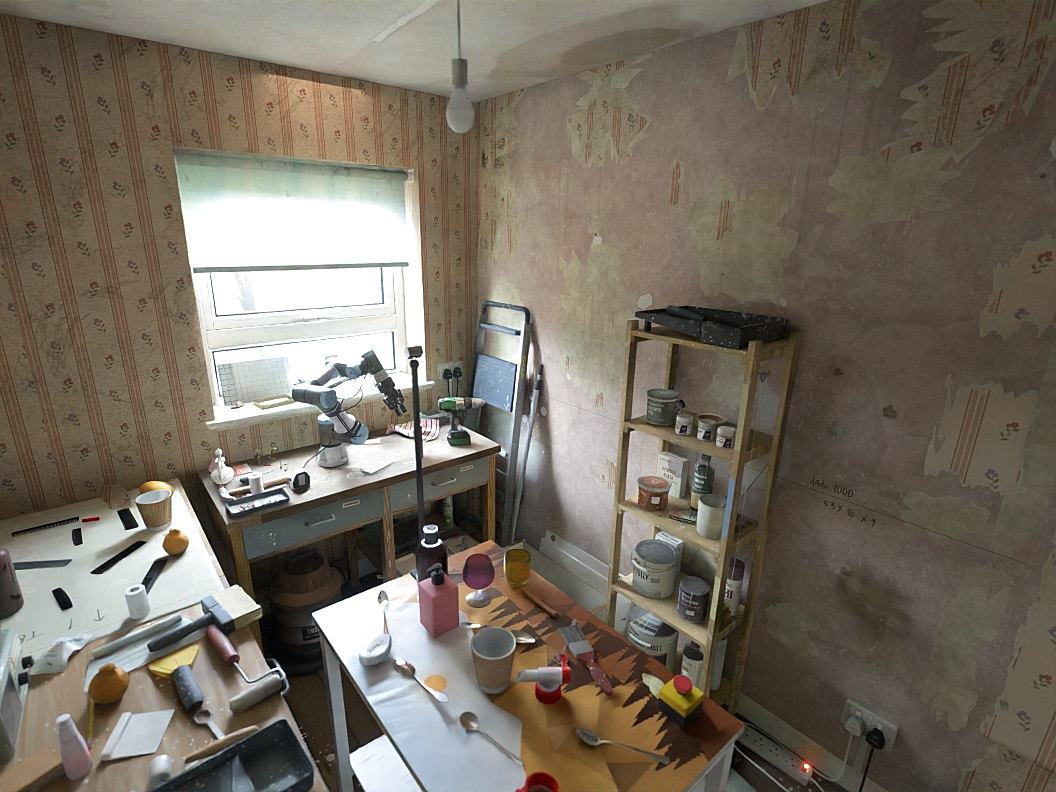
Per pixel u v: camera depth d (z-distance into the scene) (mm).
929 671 1525
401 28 1684
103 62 1744
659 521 1845
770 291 1689
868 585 1615
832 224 1519
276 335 2492
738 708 2061
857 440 1569
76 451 1946
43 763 962
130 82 1800
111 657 1239
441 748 1073
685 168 1839
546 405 2633
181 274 2026
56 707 1108
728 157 1716
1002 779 1429
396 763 1606
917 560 1501
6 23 1585
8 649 1076
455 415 2495
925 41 1287
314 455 2280
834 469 1634
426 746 1077
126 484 2072
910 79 1323
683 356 1979
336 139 2265
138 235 1914
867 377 1519
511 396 2666
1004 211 1234
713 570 2043
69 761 949
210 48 1886
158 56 1831
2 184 1662
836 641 1721
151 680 1182
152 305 1990
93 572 1544
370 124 2340
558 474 2655
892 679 1608
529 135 2393
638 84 1921
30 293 1765
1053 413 1229
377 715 1147
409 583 1579
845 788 1780
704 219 1818
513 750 1071
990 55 1203
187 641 1294
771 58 1562
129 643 1280
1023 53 1160
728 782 1779
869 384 1518
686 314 1736
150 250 1947
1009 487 1314
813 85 1492
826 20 1437
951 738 1510
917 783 1602
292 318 2537
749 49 1603
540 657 1310
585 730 1107
